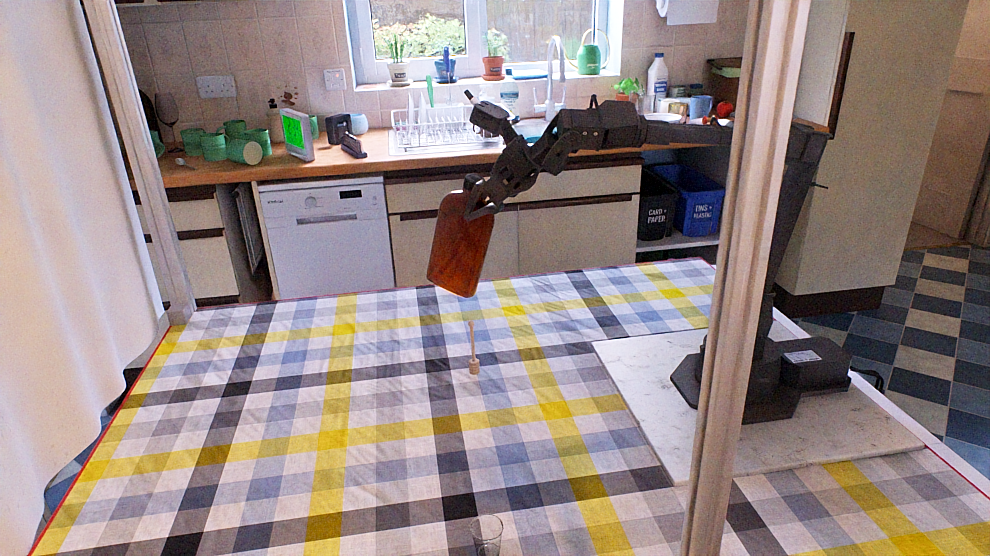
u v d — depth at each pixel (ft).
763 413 3.337
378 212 7.801
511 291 4.920
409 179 7.642
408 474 3.116
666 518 2.801
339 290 8.159
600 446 3.249
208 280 7.879
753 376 3.344
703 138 2.917
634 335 4.244
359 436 3.396
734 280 1.125
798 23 0.948
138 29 8.288
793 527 2.729
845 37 7.789
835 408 3.399
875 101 8.238
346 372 3.968
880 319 9.621
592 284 4.977
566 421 3.444
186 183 7.266
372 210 7.778
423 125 8.055
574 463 3.142
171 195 7.327
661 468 3.087
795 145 2.871
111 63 3.985
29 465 2.962
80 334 3.538
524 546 2.692
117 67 3.973
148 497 3.041
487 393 3.707
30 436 3.052
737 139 1.060
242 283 8.209
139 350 4.256
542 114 9.575
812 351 3.589
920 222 13.024
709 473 1.318
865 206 8.890
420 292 4.965
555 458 3.180
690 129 2.895
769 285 3.275
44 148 3.302
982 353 8.677
